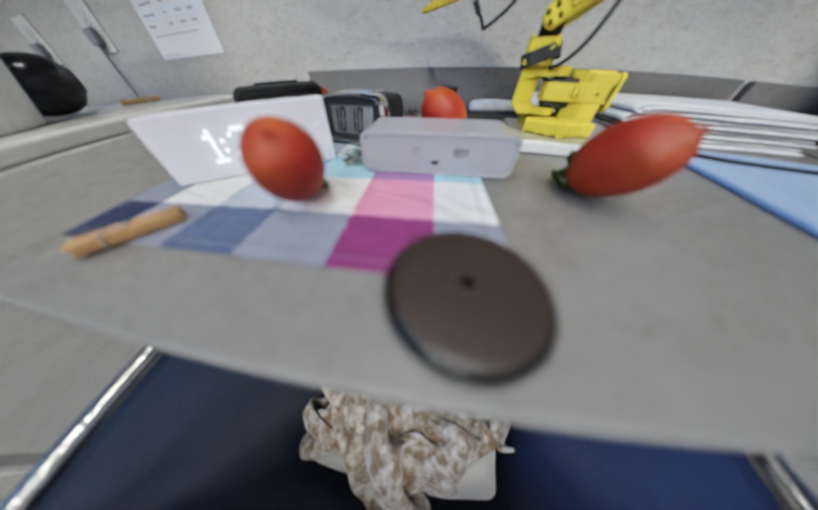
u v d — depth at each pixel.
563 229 0.132
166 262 0.117
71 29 0.442
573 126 0.233
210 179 0.202
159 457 0.180
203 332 0.084
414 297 0.086
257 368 0.074
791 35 0.288
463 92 0.437
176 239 0.132
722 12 0.291
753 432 0.054
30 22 0.435
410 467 0.285
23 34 0.453
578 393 0.066
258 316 0.090
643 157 0.109
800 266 0.103
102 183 0.224
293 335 0.083
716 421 0.057
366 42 0.410
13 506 0.103
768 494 0.110
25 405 0.175
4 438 0.162
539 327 0.075
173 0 0.389
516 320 0.077
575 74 0.227
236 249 0.121
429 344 0.072
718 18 0.297
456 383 0.069
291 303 0.095
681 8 0.300
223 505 0.239
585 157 0.136
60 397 0.200
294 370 0.073
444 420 0.324
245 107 0.174
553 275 0.104
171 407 0.192
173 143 0.171
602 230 0.131
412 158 0.190
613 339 0.078
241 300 0.096
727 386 0.064
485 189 0.176
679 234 0.126
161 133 0.163
